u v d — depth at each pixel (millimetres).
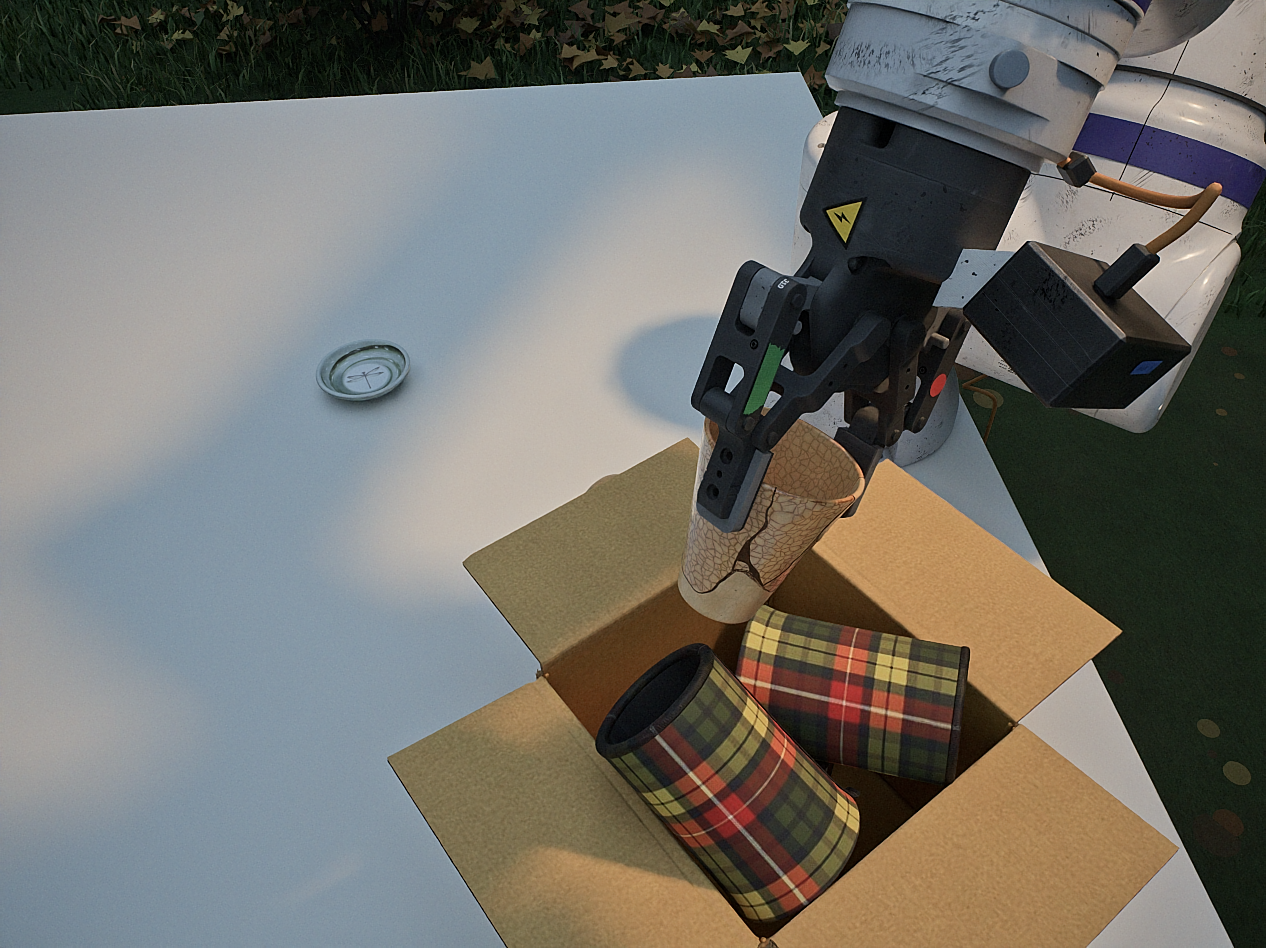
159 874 674
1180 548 1855
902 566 640
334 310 1135
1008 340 321
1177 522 1901
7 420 1009
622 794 532
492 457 959
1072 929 467
